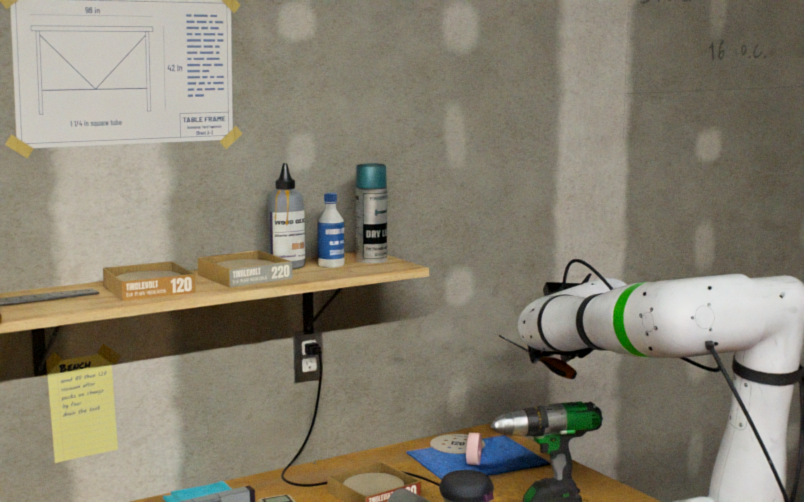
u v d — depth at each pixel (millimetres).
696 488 3303
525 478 2501
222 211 2394
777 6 3153
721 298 1819
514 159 2769
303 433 2586
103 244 2273
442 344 2748
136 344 2343
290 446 2574
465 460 2591
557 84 2800
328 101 2481
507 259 2808
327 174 2509
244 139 2393
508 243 2802
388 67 2545
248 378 2491
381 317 2644
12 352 2213
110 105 2233
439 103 2631
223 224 2400
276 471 2538
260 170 2424
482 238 2758
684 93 3025
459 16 2620
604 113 2893
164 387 2391
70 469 2314
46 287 2227
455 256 2725
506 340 2848
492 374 2843
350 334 2608
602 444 3079
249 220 2430
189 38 2294
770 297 1863
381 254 2452
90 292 2157
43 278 2221
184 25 2284
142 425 2380
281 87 2418
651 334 1832
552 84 2792
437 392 2763
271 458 2553
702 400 3256
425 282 2692
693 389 3229
